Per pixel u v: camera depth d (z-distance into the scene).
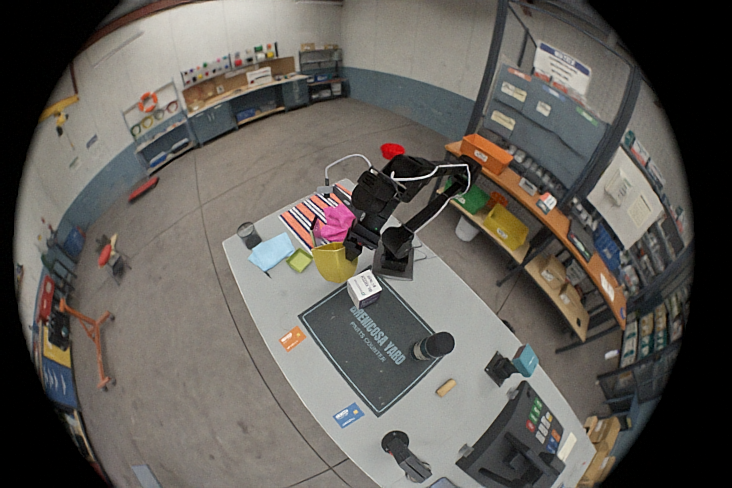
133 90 1.524
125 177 2.632
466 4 1.233
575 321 1.026
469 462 0.314
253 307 0.674
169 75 1.981
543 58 0.541
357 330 0.641
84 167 1.407
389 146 2.957
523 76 0.785
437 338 0.435
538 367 0.512
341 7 2.776
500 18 0.527
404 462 0.257
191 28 1.431
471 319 0.657
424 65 2.837
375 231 0.443
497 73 1.013
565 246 0.960
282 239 0.835
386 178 0.392
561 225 1.010
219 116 3.189
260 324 0.640
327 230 0.844
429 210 0.651
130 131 2.073
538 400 0.400
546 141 0.961
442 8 1.581
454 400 0.496
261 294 0.704
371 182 0.369
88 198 1.867
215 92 3.091
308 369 0.565
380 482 0.340
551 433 0.287
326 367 0.572
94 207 2.142
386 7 2.202
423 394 0.518
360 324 0.653
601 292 0.721
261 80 3.507
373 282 0.634
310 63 3.742
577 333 0.971
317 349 0.604
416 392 0.523
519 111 1.002
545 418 0.344
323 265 0.477
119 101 1.392
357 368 0.570
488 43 1.615
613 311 0.598
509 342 0.592
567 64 0.406
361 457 0.400
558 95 0.646
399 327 0.647
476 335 0.621
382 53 3.281
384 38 2.924
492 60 0.888
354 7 2.600
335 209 0.919
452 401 0.495
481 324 0.644
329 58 3.989
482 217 1.661
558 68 0.497
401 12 2.135
